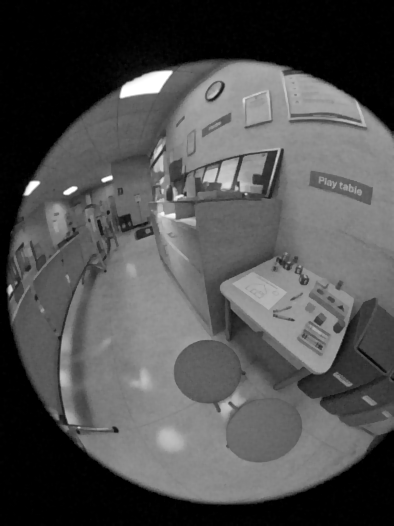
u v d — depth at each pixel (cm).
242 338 91.1
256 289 58.0
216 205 45.2
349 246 46.9
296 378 40.3
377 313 25.0
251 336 92.2
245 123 48.7
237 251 65.1
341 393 34.6
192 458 24.5
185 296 125.2
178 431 38.6
